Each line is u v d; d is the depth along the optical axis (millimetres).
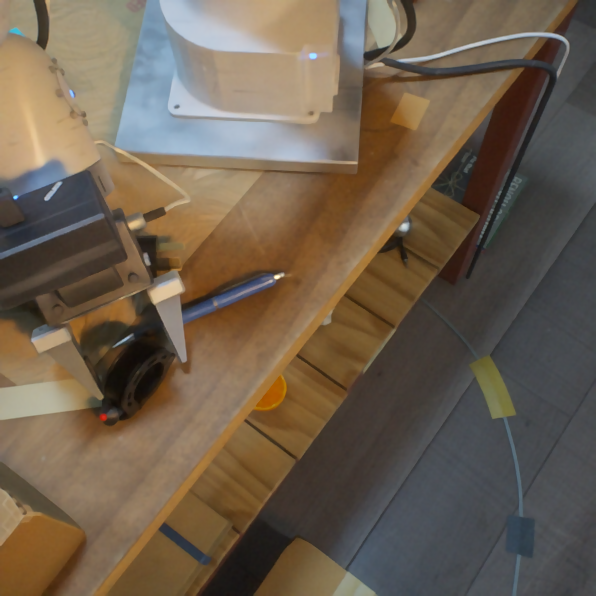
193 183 578
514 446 1333
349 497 1305
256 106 568
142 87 601
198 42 519
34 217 343
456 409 1367
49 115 394
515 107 976
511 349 1415
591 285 1467
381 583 1241
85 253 344
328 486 1314
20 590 418
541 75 916
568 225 1529
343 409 1375
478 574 1242
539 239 1518
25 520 374
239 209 567
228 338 519
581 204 1550
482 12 645
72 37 651
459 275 1442
